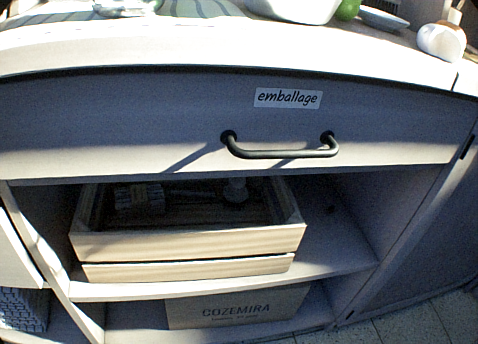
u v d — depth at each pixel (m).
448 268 0.807
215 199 0.744
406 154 0.405
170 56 0.230
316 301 0.896
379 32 0.375
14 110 0.248
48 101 0.254
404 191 0.579
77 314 0.548
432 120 0.373
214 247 0.514
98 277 0.521
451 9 0.493
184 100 0.288
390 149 0.391
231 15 0.290
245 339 0.794
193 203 0.728
